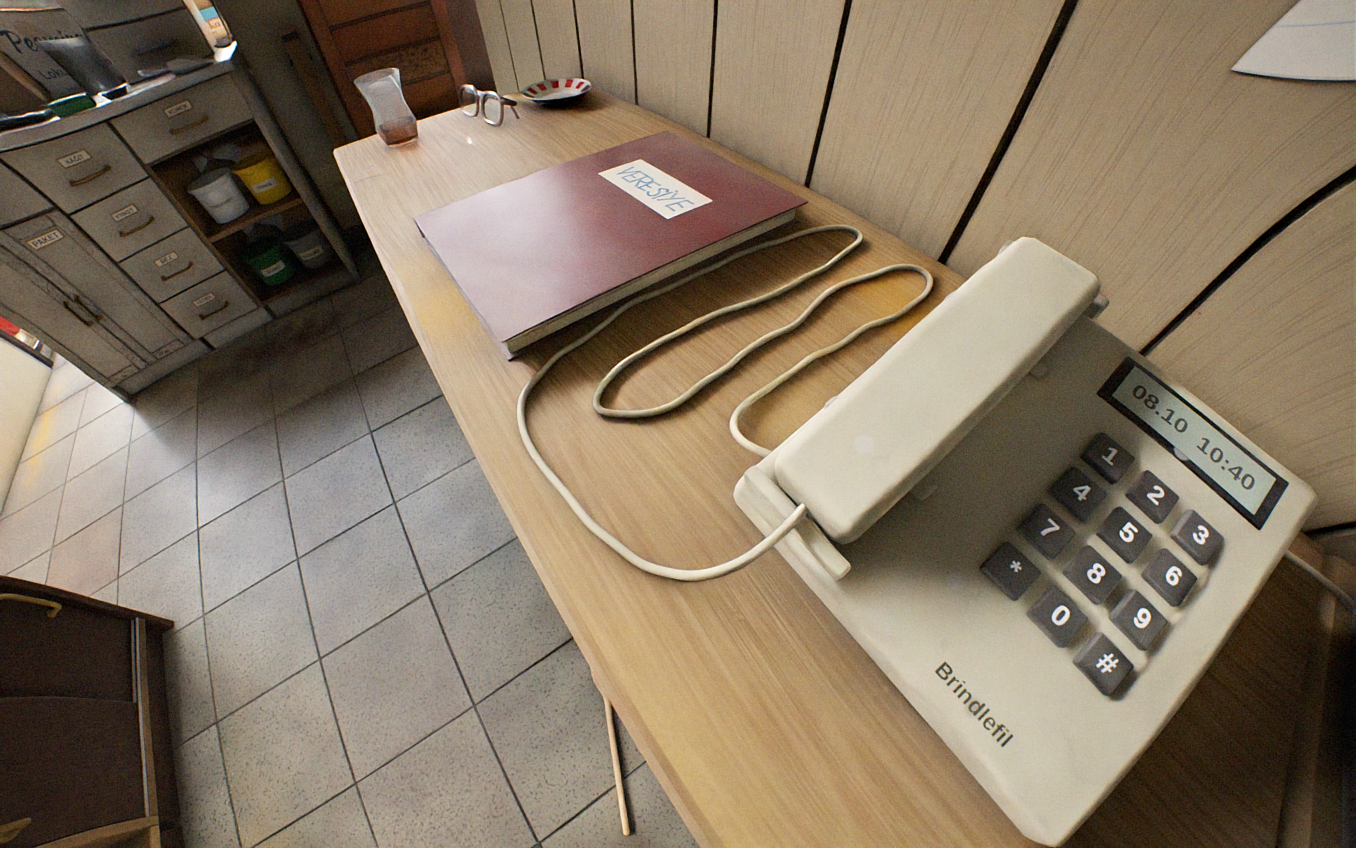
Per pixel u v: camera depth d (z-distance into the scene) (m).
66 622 0.686
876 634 0.161
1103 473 0.157
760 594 0.192
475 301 0.281
